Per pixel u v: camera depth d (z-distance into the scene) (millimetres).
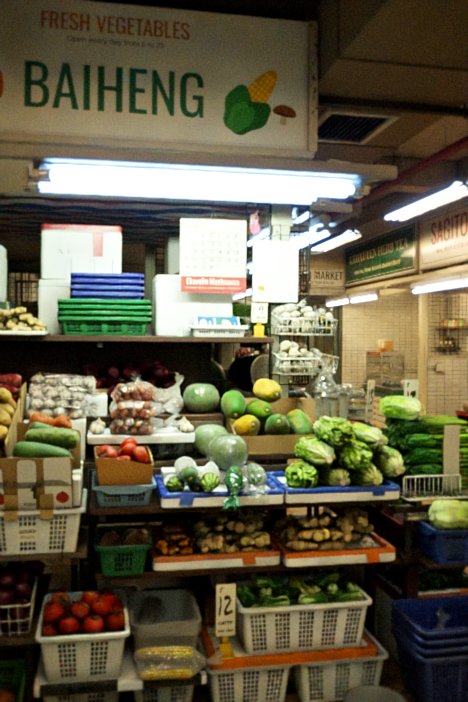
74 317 2915
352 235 8367
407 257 8418
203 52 3029
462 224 7122
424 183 7099
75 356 3320
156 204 3234
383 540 2650
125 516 3083
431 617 2677
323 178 2651
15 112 2883
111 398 3038
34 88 2896
